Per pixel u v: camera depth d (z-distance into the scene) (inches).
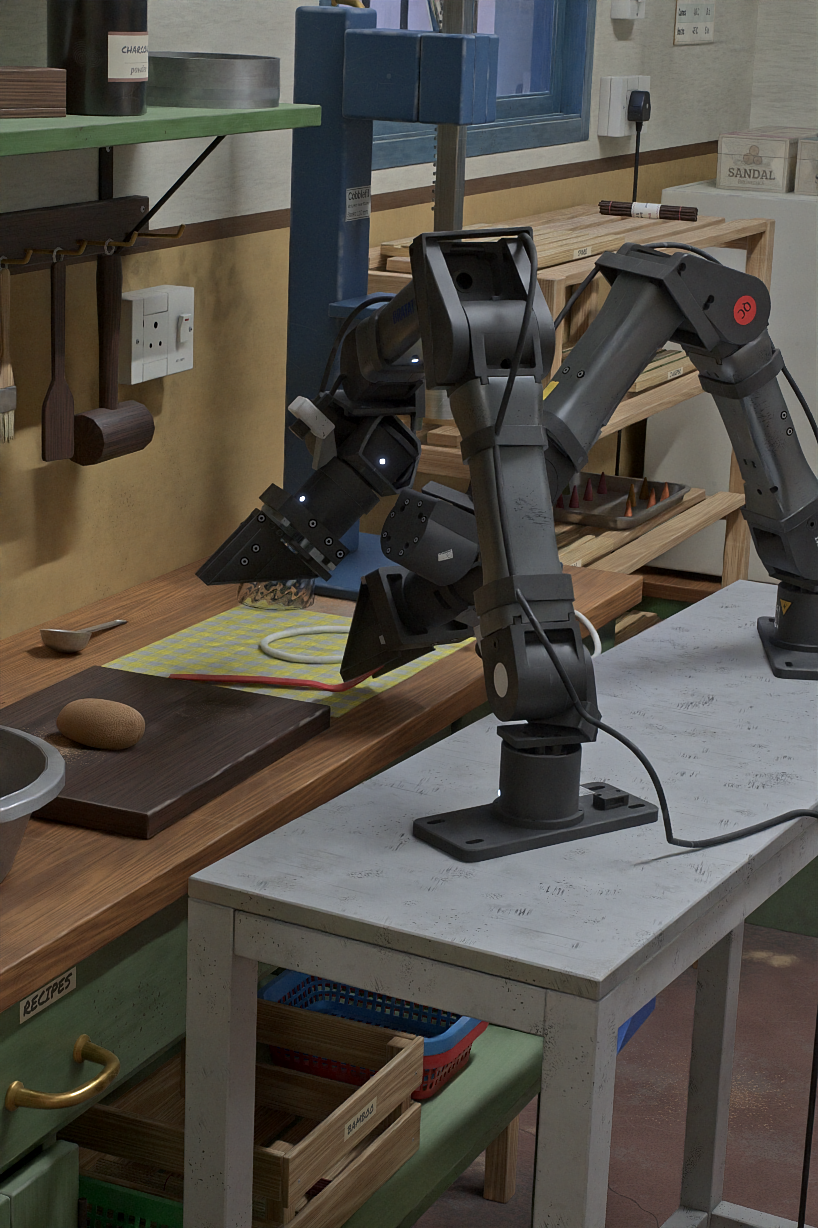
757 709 84.92
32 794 66.09
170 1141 90.20
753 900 71.85
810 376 147.51
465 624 86.10
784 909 154.74
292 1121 101.83
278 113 90.25
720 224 133.29
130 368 95.87
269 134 106.31
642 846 71.25
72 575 96.74
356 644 86.31
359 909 65.70
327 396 82.97
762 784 77.10
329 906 65.83
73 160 92.47
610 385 82.75
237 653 91.66
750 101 169.10
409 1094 97.79
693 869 69.59
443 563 80.72
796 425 148.56
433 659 91.90
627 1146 125.98
